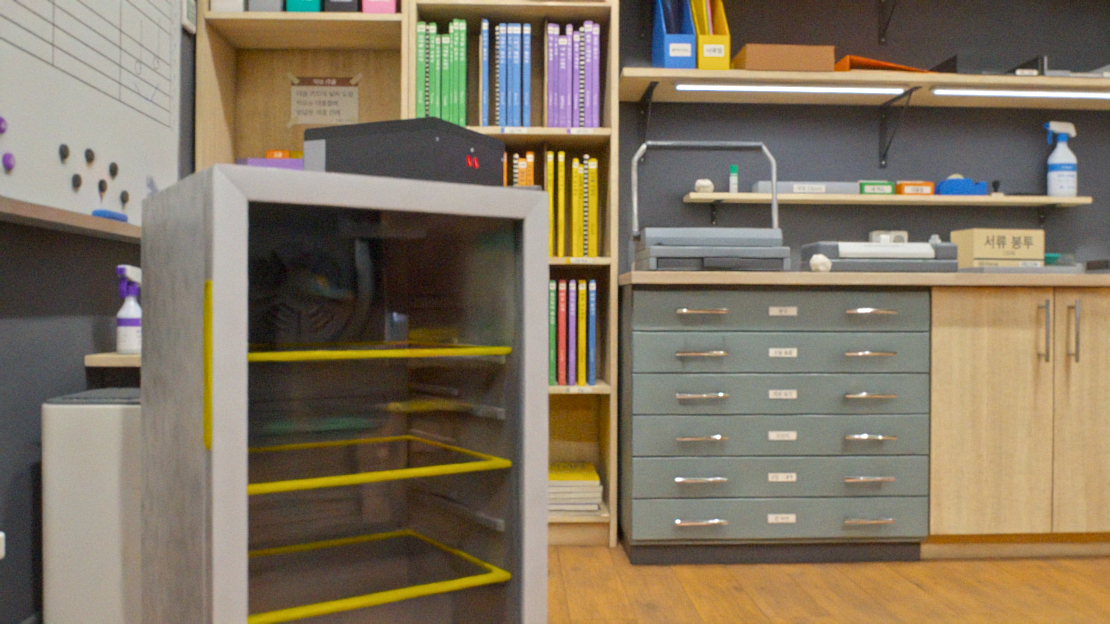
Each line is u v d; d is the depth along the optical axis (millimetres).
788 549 2493
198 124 2603
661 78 2690
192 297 1181
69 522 1639
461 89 2671
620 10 2991
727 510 2444
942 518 2468
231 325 1108
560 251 2677
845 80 2698
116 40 2060
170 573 1292
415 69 2636
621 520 2651
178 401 1247
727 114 3006
